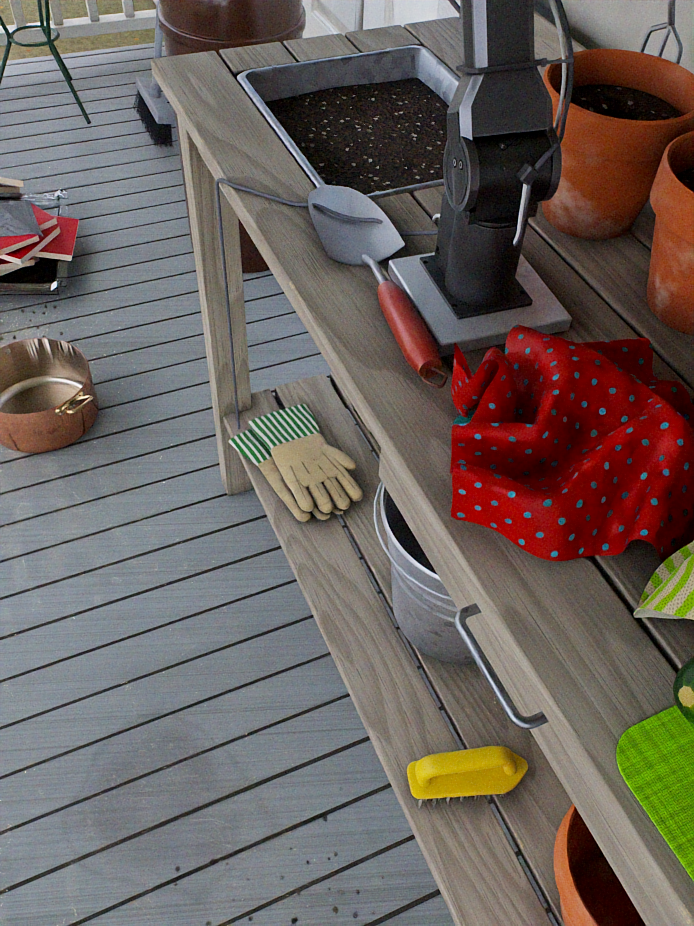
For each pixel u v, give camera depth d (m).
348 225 0.886
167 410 1.928
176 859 1.297
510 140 0.684
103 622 1.561
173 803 1.352
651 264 0.792
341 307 0.800
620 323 0.801
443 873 1.073
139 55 3.117
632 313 0.811
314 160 1.054
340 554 1.390
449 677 1.252
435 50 1.182
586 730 0.531
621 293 0.832
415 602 1.174
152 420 1.905
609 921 1.039
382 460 0.830
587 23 1.149
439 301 0.786
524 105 0.678
